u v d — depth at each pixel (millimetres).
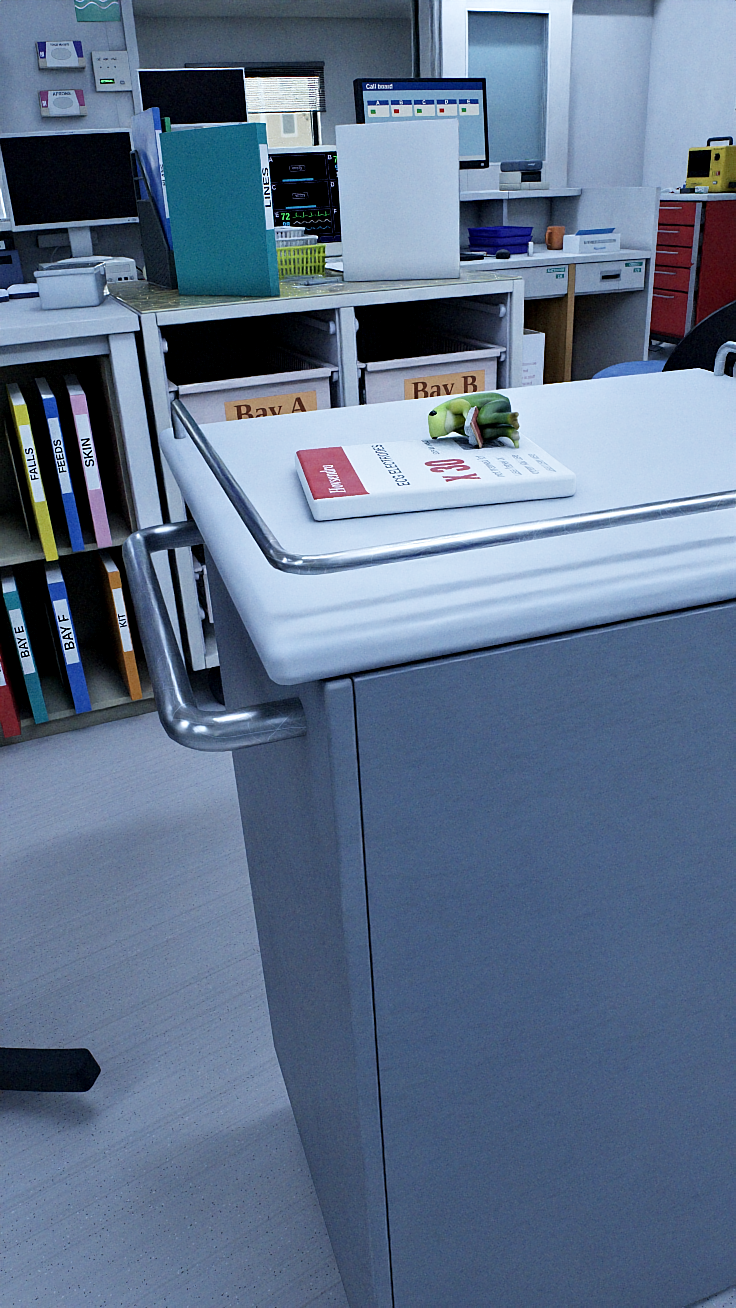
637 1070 655
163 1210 1100
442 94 3941
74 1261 1047
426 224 1965
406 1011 548
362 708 444
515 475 579
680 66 5957
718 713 522
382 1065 563
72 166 3285
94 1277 1030
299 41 8541
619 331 4184
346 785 461
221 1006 1382
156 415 1816
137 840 1748
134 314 1726
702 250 5364
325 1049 676
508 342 2051
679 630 486
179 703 502
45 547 1834
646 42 6138
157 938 1515
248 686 712
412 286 1907
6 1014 1382
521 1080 615
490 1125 627
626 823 537
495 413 635
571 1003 595
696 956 617
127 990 1417
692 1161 741
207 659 2084
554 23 5729
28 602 2260
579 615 461
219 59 8356
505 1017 580
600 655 476
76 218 3362
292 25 8461
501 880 525
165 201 2012
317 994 660
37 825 1802
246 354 2549
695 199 5295
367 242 2000
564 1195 700
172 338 2456
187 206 1858
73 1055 1191
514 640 458
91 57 4990
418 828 488
